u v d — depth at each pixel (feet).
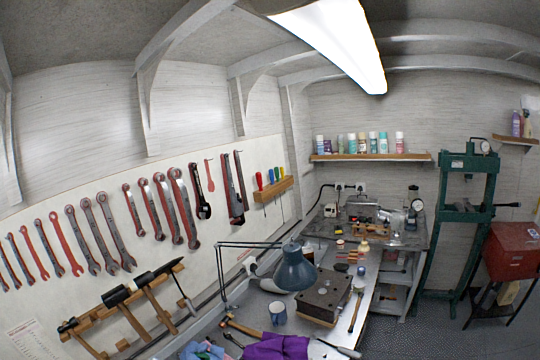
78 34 0.801
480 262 3.810
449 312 3.806
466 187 3.845
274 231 4.321
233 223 3.291
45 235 1.030
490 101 2.780
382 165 5.155
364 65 1.757
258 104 3.834
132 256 1.877
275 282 1.777
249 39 2.138
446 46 1.925
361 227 4.508
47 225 1.063
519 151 2.499
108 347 1.341
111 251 1.666
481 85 2.805
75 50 0.973
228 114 3.196
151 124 1.912
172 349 2.092
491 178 2.797
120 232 1.777
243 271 3.481
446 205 3.912
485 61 1.765
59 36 0.647
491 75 2.493
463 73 3.033
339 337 2.202
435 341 3.164
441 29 1.270
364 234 3.988
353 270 3.533
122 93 1.745
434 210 4.568
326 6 0.700
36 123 0.935
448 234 4.423
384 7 1.331
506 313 2.009
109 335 1.412
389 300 4.893
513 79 2.017
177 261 2.245
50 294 0.939
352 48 1.282
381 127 4.859
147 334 1.716
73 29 0.701
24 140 0.836
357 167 5.591
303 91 5.506
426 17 1.302
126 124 1.851
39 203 0.998
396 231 4.442
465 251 4.132
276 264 4.125
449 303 4.113
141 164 2.058
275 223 4.343
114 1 0.708
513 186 2.823
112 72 1.580
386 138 4.495
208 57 2.467
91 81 1.392
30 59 0.567
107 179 1.660
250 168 3.611
